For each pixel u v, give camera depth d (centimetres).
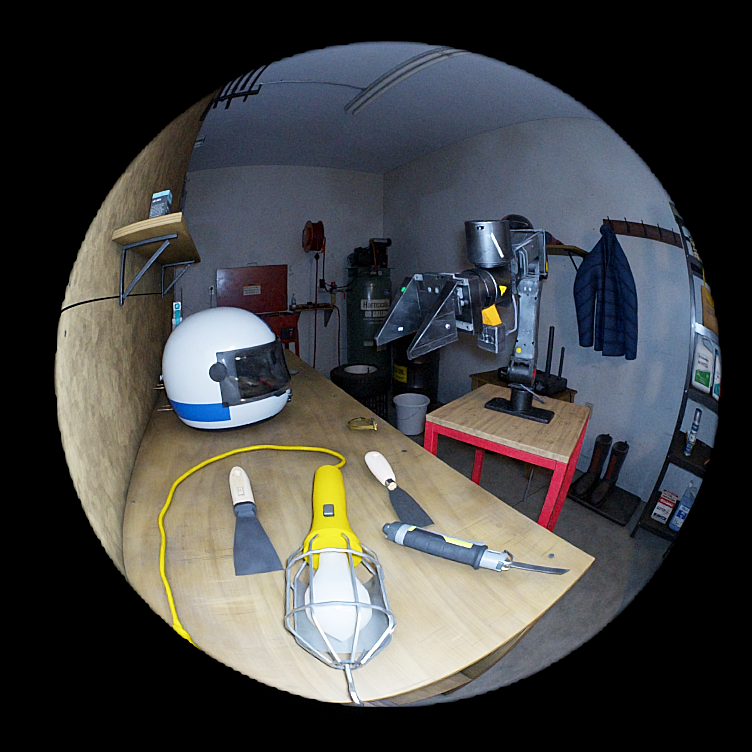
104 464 29.5
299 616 21.6
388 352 370.4
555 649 62.0
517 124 180.6
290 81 119.7
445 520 39.7
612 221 144.1
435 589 28.1
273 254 332.2
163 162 55.6
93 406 29.5
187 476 44.9
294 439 61.9
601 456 163.8
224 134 183.4
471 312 37.5
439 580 29.4
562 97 97.8
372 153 291.5
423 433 267.2
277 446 57.3
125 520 29.2
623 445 158.8
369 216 376.9
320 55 85.8
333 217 354.7
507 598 25.5
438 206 292.7
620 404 165.9
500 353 258.3
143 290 67.2
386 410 288.6
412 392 305.2
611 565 102.4
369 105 178.7
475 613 24.1
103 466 28.9
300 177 319.0
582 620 74.0
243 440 60.0
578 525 141.6
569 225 177.4
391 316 41.9
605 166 130.4
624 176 119.3
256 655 16.5
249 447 56.1
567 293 193.0
